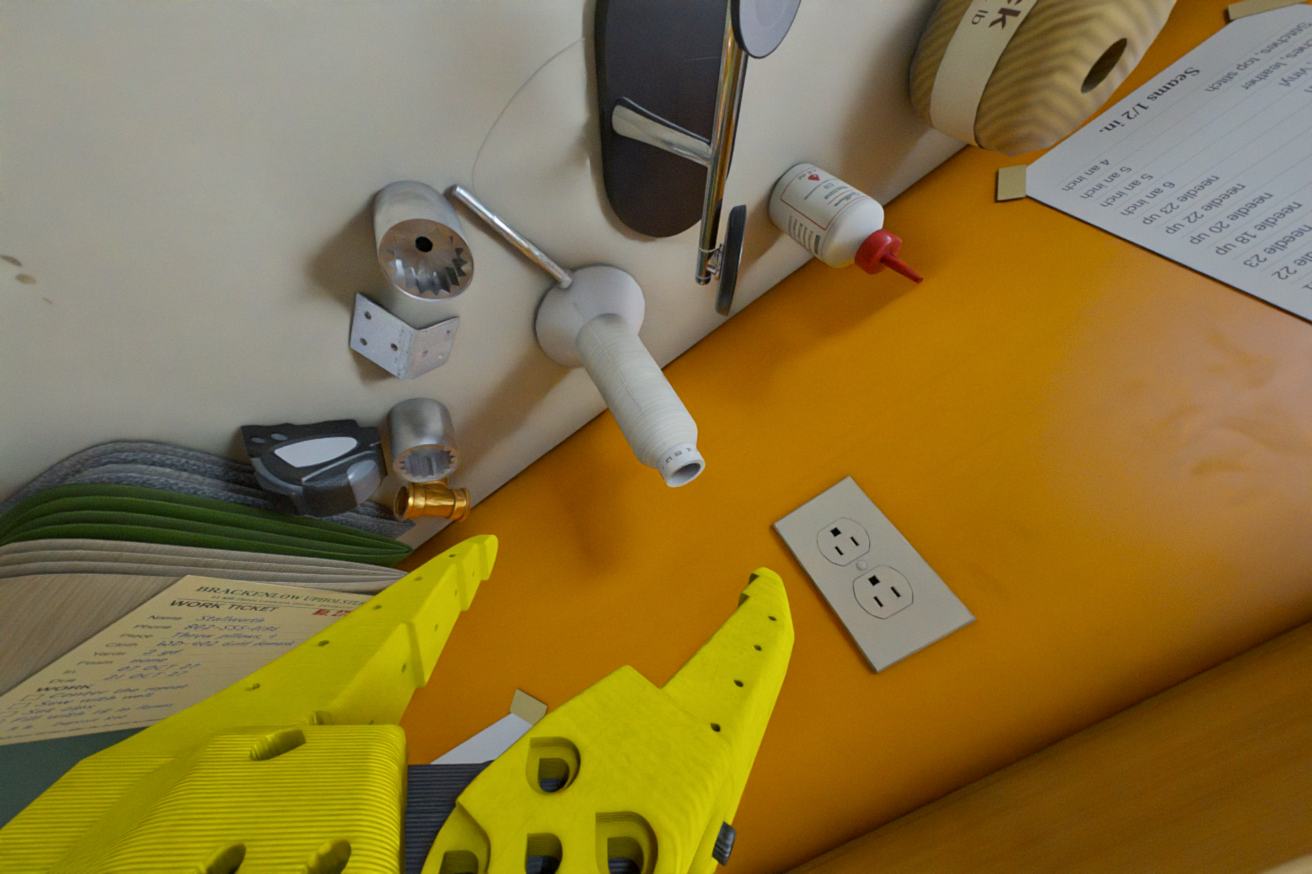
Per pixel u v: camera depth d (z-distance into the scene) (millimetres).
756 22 144
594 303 292
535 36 191
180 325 216
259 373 251
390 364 260
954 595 252
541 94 208
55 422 224
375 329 248
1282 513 213
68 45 142
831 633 275
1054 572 240
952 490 277
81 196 169
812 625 281
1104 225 297
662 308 353
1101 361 269
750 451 347
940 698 241
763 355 376
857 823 236
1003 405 283
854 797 240
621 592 348
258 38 158
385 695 69
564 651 350
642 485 378
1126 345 266
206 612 258
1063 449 260
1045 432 267
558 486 419
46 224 170
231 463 283
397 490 362
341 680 61
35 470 238
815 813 245
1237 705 169
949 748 232
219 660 304
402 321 243
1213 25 318
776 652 74
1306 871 105
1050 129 250
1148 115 312
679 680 65
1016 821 175
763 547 314
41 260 177
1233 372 240
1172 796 145
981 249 329
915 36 270
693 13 202
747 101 255
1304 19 292
